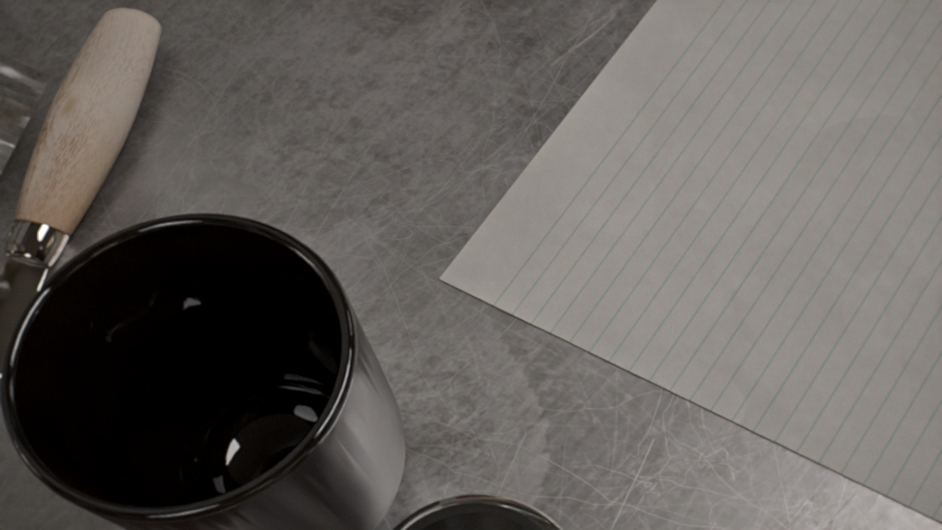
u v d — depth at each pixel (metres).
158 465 0.334
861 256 0.371
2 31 0.456
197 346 0.330
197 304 0.313
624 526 0.342
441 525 0.254
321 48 0.434
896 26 0.408
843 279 0.368
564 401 0.361
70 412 0.287
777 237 0.377
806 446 0.346
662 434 0.353
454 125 0.412
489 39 0.427
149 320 0.309
